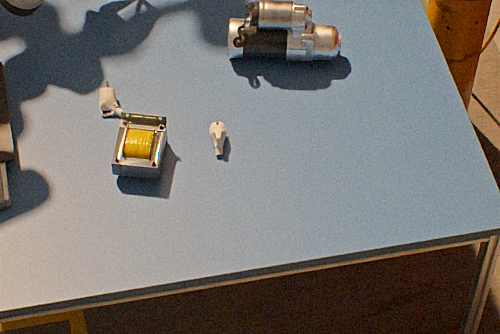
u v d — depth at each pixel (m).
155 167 2.888
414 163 2.988
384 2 3.300
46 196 2.915
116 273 2.794
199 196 2.921
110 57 3.172
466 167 2.983
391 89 3.123
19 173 2.953
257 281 3.711
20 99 3.086
